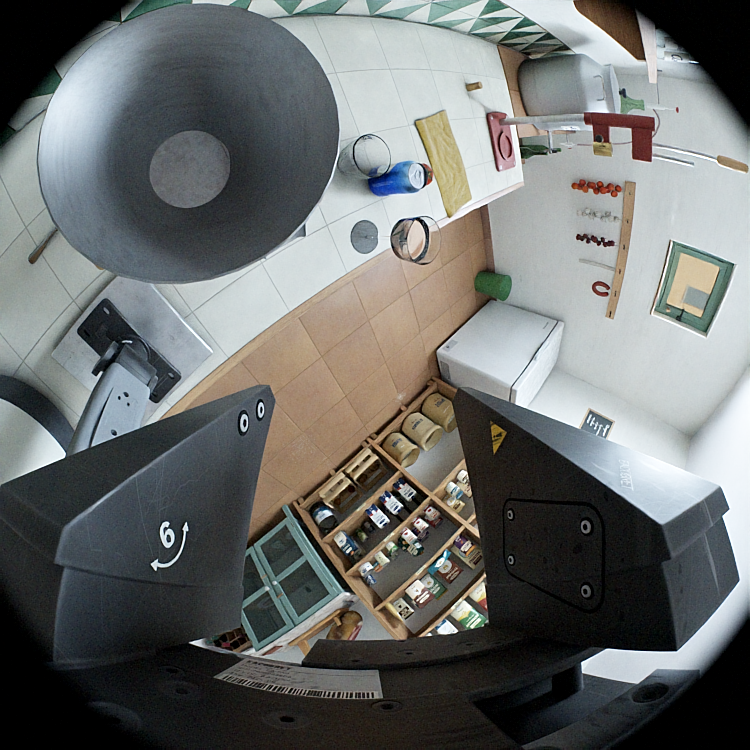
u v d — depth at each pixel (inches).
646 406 68.60
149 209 4.98
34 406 7.87
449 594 58.48
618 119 13.09
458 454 88.97
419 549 63.83
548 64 17.69
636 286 52.81
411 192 17.27
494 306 98.84
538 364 75.22
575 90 17.81
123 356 9.08
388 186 17.55
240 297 17.11
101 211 3.47
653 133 24.73
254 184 6.31
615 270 55.40
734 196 16.90
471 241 83.20
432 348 92.74
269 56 3.55
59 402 10.37
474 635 2.03
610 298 61.74
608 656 26.16
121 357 8.96
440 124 19.89
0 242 4.55
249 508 3.01
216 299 16.06
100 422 6.04
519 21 10.89
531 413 2.79
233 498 2.62
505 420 2.68
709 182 20.64
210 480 2.18
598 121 14.95
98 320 10.52
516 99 24.05
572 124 23.50
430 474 87.24
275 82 4.29
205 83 3.76
